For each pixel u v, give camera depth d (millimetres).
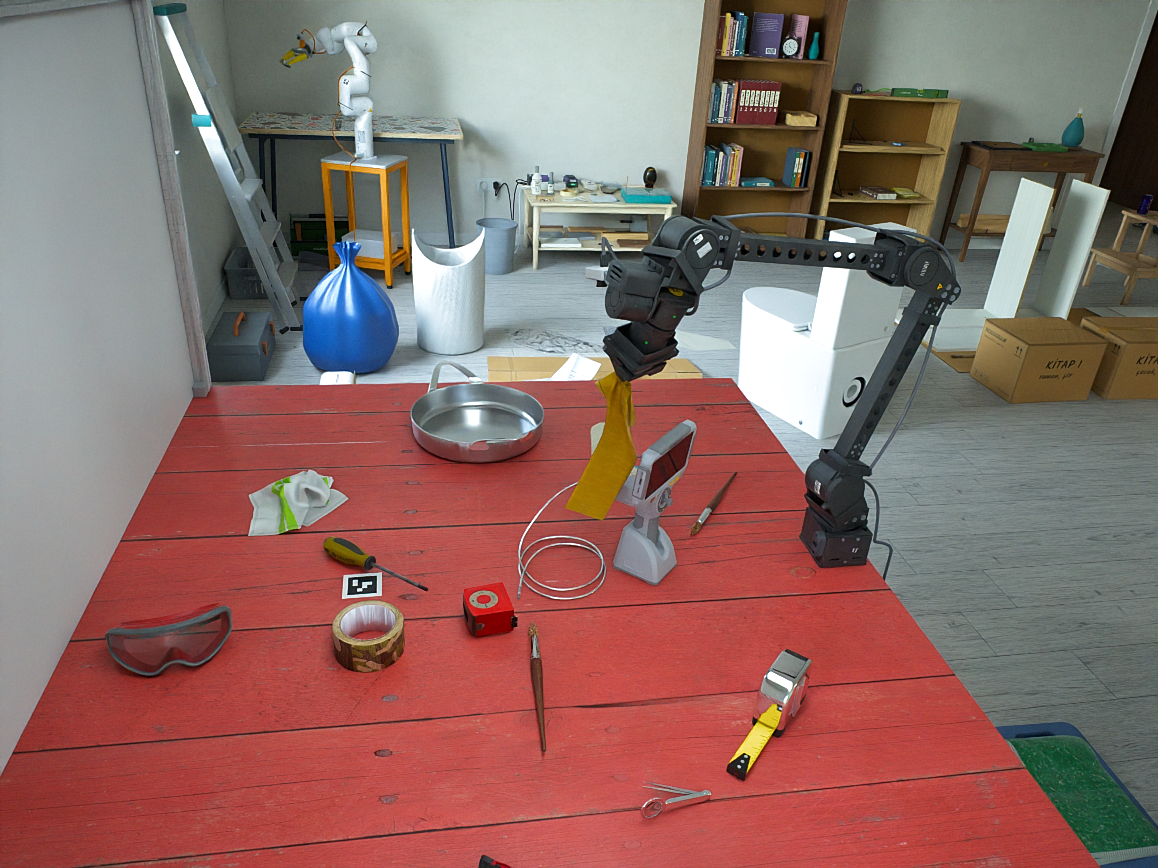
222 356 3679
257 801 1047
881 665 1322
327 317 3691
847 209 6108
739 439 1946
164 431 1749
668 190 5835
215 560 1452
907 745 1185
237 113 5153
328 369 3816
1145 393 4139
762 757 1152
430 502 1646
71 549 1282
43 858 966
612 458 1371
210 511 1577
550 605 1401
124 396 1524
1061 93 6000
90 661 1233
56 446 1241
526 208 5640
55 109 1269
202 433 1827
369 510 1610
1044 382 3997
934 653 1354
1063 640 2551
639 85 5481
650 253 1165
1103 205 4648
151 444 1665
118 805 1031
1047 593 2749
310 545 1504
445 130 4943
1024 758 2067
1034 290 5613
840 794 1107
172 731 1132
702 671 1288
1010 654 2483
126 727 1133
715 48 5174
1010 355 3993
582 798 1078
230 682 1213
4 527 1083
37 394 1185
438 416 1953
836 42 5295
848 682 1286
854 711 1235
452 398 1985
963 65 5786
